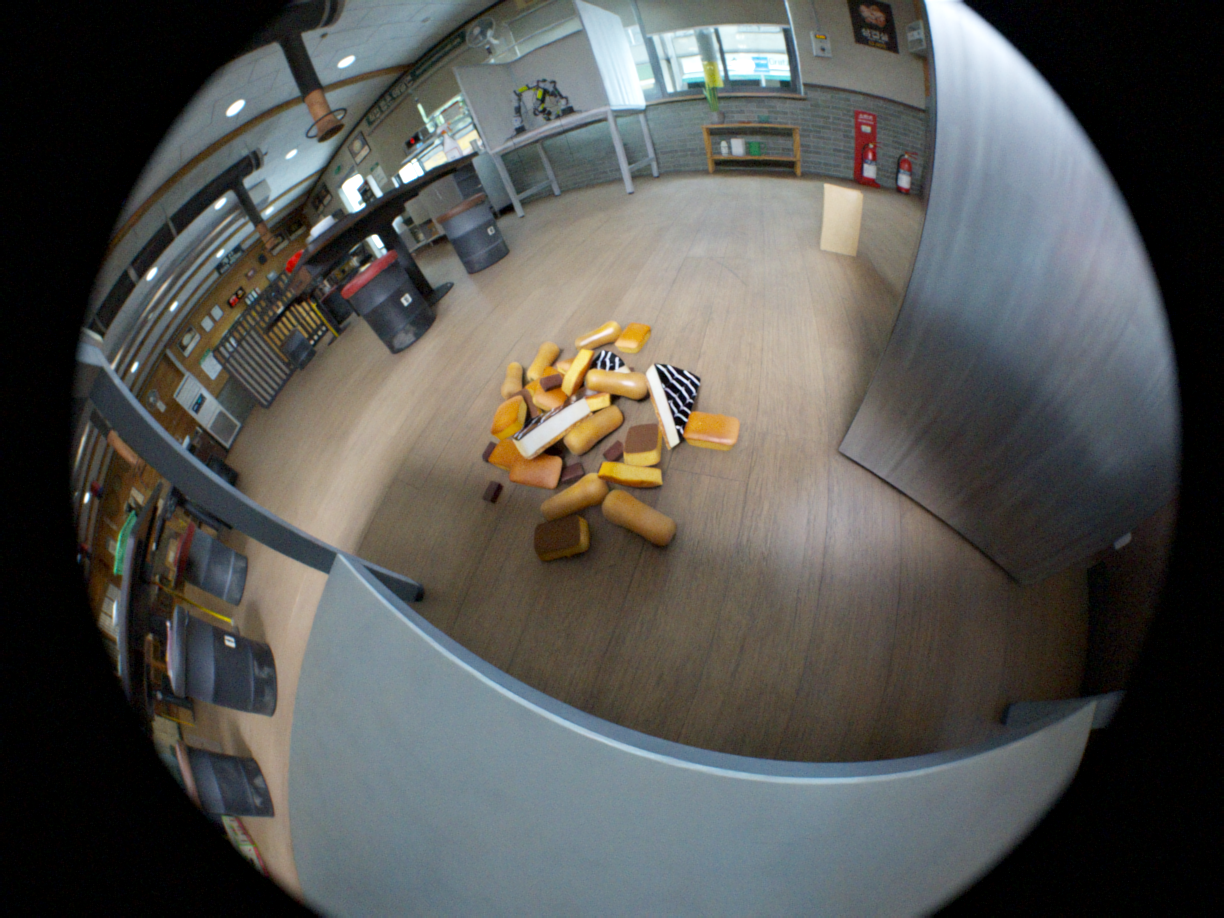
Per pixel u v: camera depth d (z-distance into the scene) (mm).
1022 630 187
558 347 834
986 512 269
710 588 448
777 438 561
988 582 278
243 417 3289
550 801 154
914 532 388
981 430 232
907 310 242
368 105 1494
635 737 208
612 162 2442
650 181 2189
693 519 518
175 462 101
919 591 335
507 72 1410
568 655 435
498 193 2650
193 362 1845
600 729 210
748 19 715
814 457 520
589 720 225
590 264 1204
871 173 1482
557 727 198
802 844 85
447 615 510
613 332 792
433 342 1195
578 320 948
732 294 853
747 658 375
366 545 657
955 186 105
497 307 1192
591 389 648
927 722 207
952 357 225
